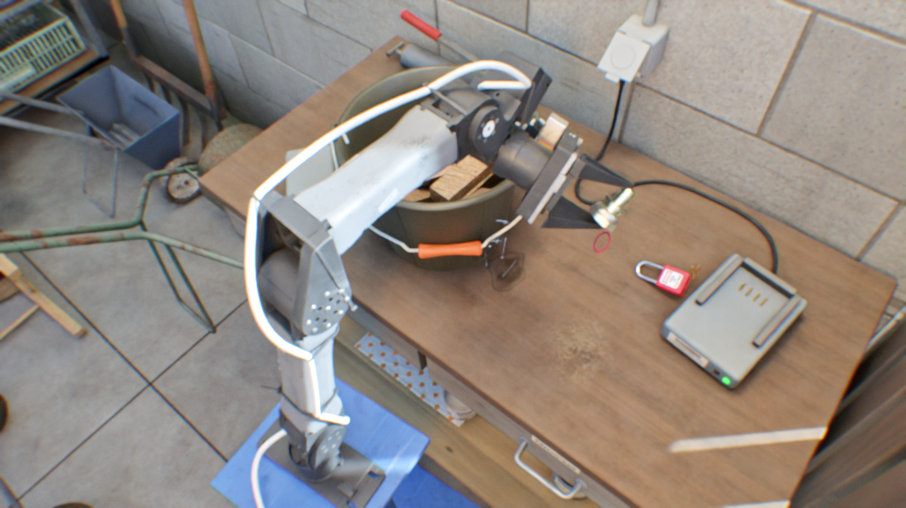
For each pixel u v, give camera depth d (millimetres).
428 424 1769
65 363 2039
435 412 1472
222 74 2490
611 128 1224
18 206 2452
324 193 593
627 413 953
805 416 937
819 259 1099
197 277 2217
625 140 1323
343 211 583
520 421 961
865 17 870
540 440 959
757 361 951
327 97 1403
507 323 1052
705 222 1157
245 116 2624
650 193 1202
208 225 2353
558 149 708
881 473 791
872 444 830
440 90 667
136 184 2492
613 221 776
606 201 781
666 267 1065
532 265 1117
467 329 1048
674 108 1187
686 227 1152
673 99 1183
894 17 845
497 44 1382
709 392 966
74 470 1830
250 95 2446
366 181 603
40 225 2389
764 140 1112
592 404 963
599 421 947
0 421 1860
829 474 936
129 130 2518
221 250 2282
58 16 2562
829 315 1034
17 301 2189
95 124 2401
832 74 949
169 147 2294
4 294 2159
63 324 2065
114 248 2308
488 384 990
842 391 957
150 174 2043
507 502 1637
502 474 1680
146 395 1961
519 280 1100
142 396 1960
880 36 876
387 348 1574
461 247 1016
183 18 2380
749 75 1041
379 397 1822
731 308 999
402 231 1024
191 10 2008
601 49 1205
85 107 2410
